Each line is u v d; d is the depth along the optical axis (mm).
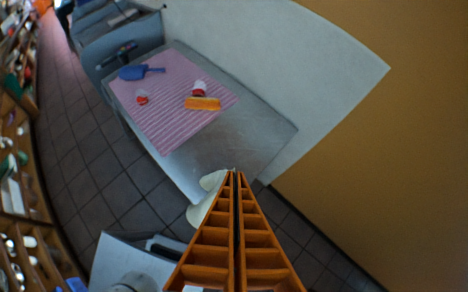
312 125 681
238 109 752
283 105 734
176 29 904
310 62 513
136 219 1173
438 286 351
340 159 672
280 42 542
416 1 161
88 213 1107
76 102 1574
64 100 1564
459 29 101
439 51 184
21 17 1145
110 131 1474
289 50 539
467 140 193
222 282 64
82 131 1427
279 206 1364
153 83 765
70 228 1004
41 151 1234
